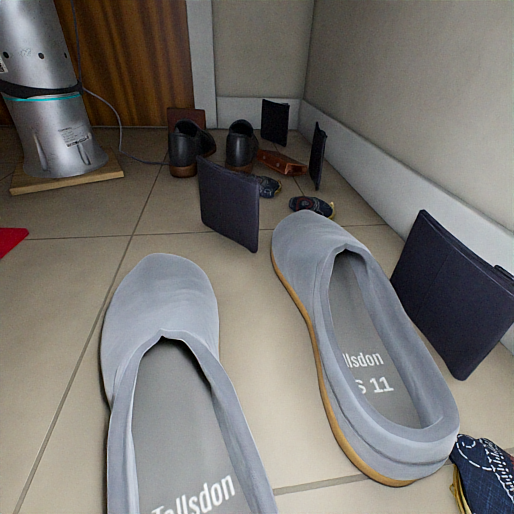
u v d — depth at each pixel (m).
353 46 0.552
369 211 0.481
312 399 0.220
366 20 0.501
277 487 0.176
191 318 0.182
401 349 0.214
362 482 0.179
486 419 0.214
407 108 0.404
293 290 0.297
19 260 0.340
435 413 0.171
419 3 0.371
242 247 0.381
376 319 0.255
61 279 0.316
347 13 0.570
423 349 0.194
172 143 0.525
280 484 0.177
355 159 0.542
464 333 0.222
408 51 0.396
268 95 0.870
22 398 0.212
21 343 0.249
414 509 0.170
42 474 0.176
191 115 0.756
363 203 0.505
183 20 0.729
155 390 0.208
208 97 0.832
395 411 0.201
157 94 0.816
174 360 0.229
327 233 0.282
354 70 0.552
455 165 0.326
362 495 0.174
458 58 0.315
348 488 0.177
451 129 0.329
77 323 0.269
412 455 0.149
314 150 0.533
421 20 0.369
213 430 0.185
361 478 0.181
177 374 0.219
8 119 0.800
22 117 0.464
